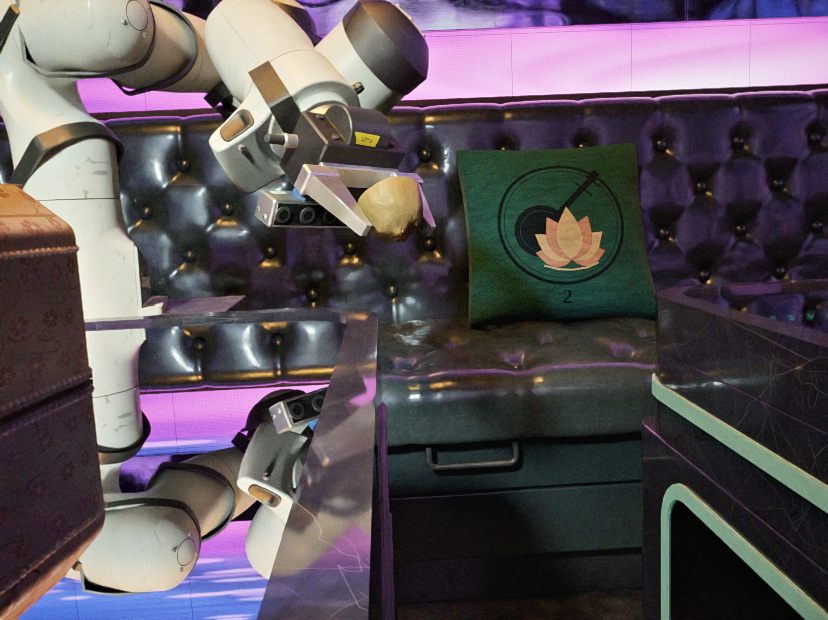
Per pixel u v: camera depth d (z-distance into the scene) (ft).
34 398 1.100
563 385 3.714
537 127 5.790
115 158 2.806
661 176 5.848
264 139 1.833
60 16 2.464
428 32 6.163
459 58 6.199
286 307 5.774
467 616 4.000
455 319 5.580
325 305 5.801
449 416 3.691
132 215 5.722
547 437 3.765
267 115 1.927
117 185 2.811
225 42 2.093
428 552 3.958
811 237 5.952
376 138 1.880
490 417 3.707
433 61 6.193
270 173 2.077
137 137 5.667
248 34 2.051
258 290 5.756
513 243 5.273
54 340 1.159
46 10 2.478
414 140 5.770
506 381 3.729
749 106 5.865
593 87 6.280
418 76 2.329
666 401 1.898
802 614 1.304
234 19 2.097
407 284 5.826
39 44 2.544
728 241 5.907
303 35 2.124
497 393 3.703
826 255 5.928
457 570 4.153
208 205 5.725
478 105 5.844
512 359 4.266
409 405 3.689
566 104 5.846
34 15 2.503
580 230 5.289
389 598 0.934
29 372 1.093
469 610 4.059
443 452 3.888
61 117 2.641
